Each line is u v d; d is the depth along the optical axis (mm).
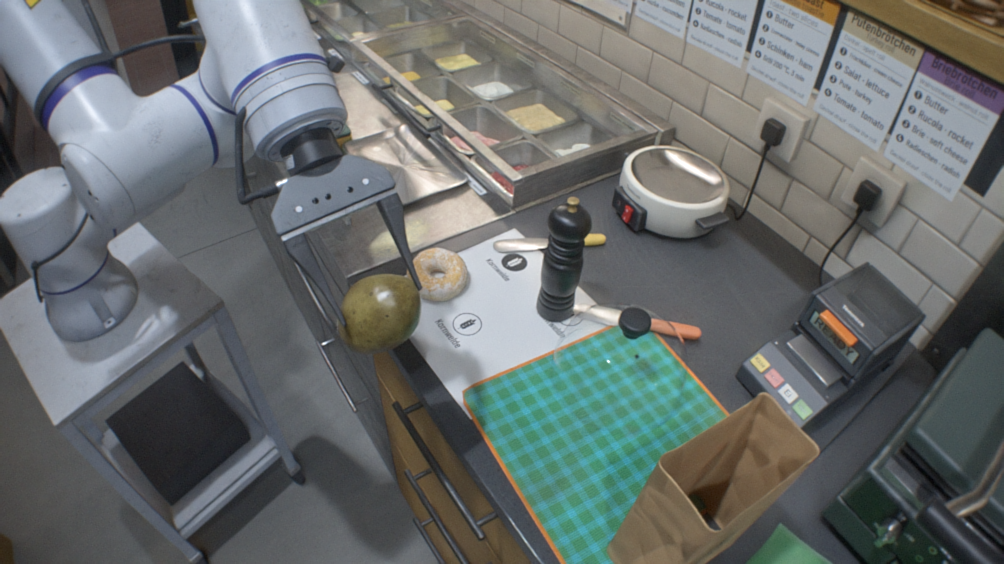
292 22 495
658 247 972
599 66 1266
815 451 460
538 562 601
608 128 1258
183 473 1268
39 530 1379
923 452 486
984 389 519
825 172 879
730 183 1073
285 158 509
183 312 1030
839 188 865
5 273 2010
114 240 1171
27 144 2682
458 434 714
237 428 1368
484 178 1111
